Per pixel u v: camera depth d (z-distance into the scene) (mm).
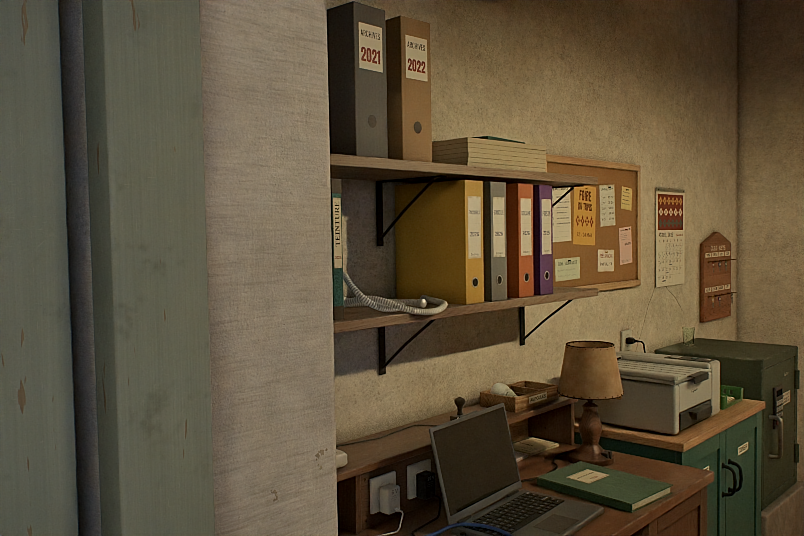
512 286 2086
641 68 3158
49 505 742
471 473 1836
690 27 3514
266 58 953
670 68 3365
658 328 3332
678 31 3418
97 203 776
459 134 2288
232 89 917
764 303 3933
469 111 2322
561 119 2711
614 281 2996
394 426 2104
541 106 2613
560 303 2728
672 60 3379
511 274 2087
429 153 1793
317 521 1030
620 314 3067
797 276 3819
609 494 1912
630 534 1778
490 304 1962
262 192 953
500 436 1964
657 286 3296
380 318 1666
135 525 783
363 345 2011
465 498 1797
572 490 1973
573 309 2796
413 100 1751
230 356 923
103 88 755
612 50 2974
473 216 1916
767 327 3929
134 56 772
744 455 2729
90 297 809
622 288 3075
